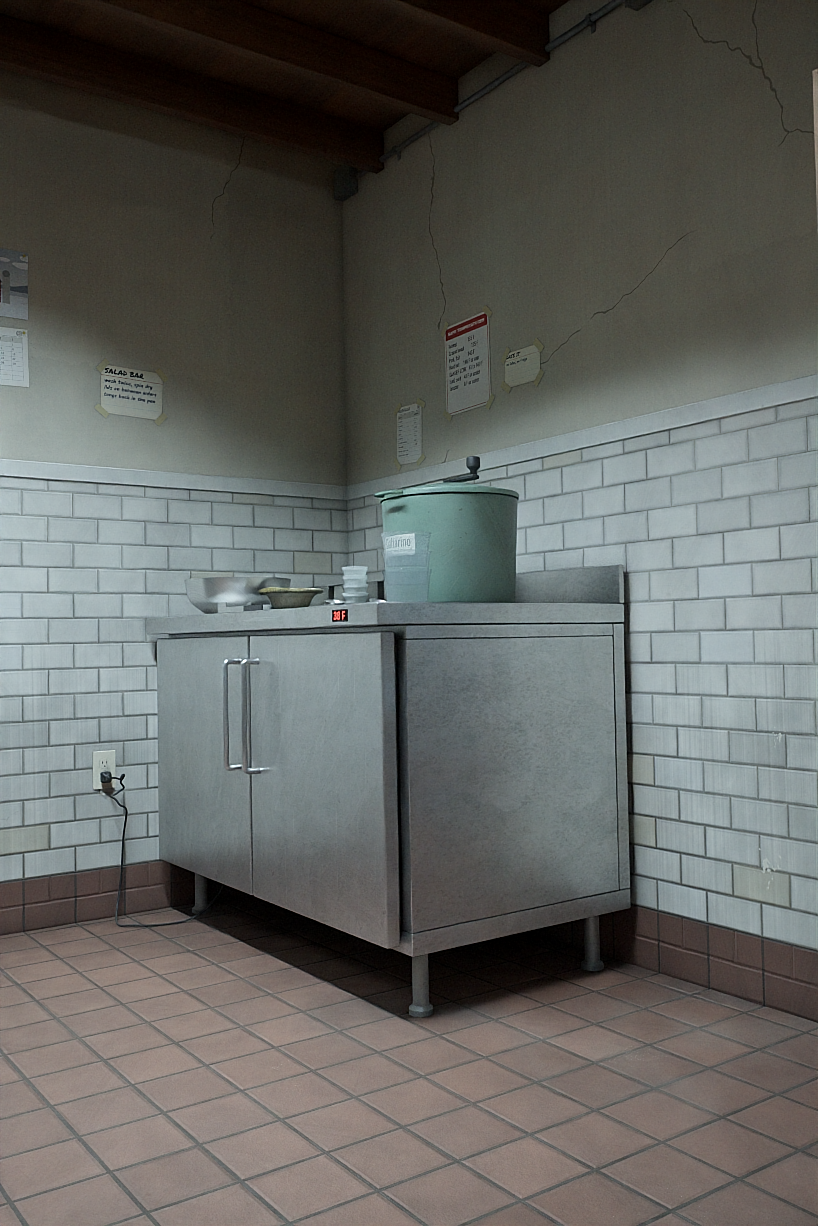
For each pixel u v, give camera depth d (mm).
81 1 2673
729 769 2484
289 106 3449
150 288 3445
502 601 2591
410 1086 2005
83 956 2886
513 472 3107
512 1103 1924
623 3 2765
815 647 2303
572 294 2912
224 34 2867
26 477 3195
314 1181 1658
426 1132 1817
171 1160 1734
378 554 3677
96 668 3298
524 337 3071
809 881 2313
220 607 2968
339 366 3846
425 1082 2022
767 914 2399
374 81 3142
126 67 3138
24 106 3237
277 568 3671
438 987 2574
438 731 2371
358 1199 1603
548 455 2979
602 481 2818
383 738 2318
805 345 2327
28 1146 1792
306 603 2990
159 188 3476
